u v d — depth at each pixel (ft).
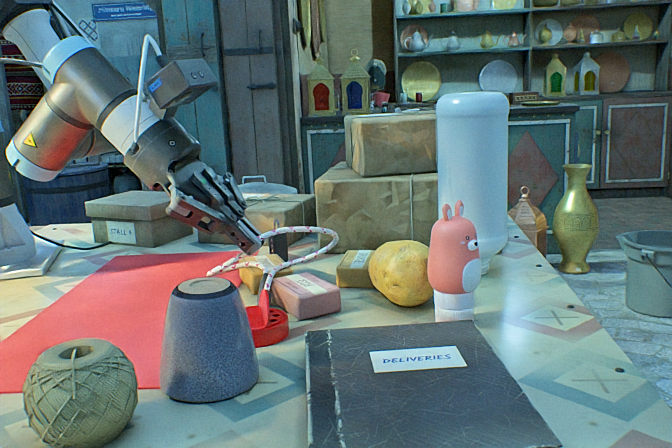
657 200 16.087
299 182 11.654
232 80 10.904
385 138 2.983
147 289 2.678
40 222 10.594
